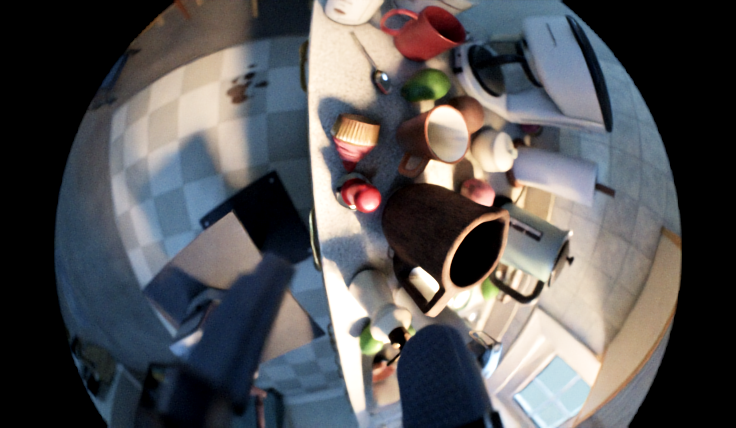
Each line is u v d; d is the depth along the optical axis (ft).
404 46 0.620
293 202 3.631
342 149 0.746
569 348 1.045
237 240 1.341
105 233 1.576
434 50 0.573
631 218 0.419
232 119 2.480
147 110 1.304
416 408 0.205
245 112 2.522
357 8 0.387
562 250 0.807
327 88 0.700
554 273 0.864
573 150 0.861
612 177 0.541
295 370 5.757
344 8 0.386
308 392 6.680
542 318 1.444
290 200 3.549
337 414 5.939
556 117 0.605
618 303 0.562
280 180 3.317
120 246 2.028
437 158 0.712
